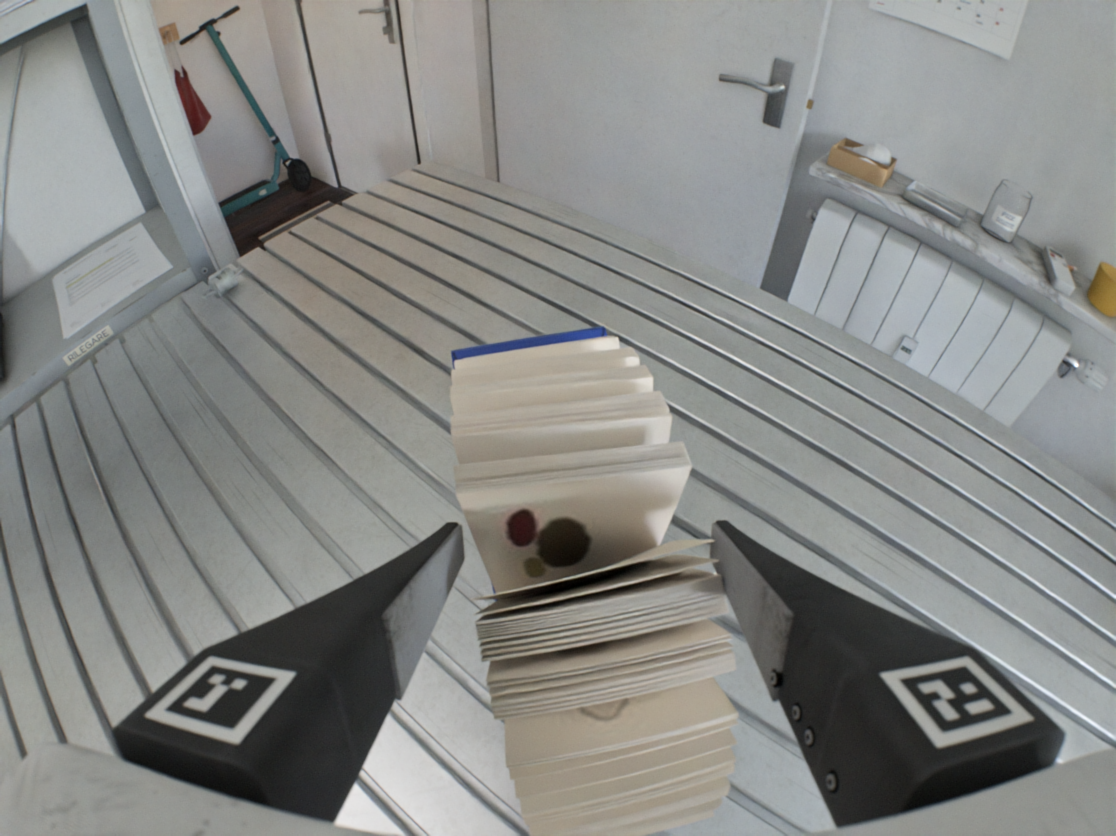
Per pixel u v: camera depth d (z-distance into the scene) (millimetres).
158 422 473
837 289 1114
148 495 415
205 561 376
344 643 76
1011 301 838
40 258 734
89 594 348
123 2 588
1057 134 635
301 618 83
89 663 309
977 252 761
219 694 58
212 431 465
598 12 1035
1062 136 629
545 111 1338
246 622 346
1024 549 365
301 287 612
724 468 434
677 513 408
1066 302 669
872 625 73
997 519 394
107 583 356
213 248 1039
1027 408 984
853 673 62
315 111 2453
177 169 874
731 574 121
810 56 817
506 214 709
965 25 637
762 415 477
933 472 425
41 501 405
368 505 428
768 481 425
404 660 95
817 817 257
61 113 628
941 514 396
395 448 463
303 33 2092
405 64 1792
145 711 52
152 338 563
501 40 1256
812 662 73
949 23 657
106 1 386
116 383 513
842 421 471
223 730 51
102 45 418
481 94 1498
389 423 469
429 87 1793
